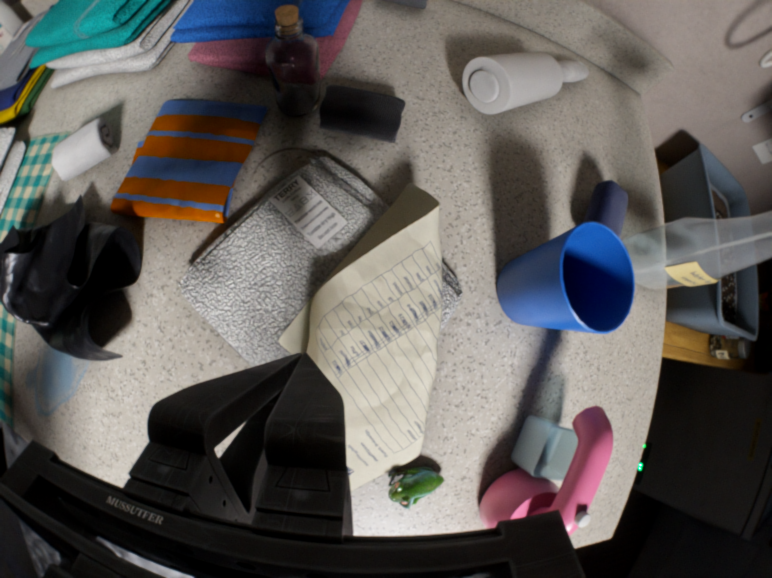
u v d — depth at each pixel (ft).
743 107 0.707
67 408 0.616
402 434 0.680
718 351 1.284
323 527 0.170
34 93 0.626
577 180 0.891
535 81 0.703
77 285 0.560
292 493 0.191
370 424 0.672
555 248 0.549
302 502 0.184
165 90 0.747
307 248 0.687
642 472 3.454
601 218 0.750
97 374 0.647
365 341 0.664
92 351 0.542
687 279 0.667
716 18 0.423
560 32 0.909
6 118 0.556
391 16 0.875
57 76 0.627
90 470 0.605
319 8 0.615
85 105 0.701
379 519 0.711
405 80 0.845
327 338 0.634
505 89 0.679
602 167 0.917
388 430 0.674
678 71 0.816
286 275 0.677
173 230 0.718
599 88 0.978
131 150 0.718
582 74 0.881
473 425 0.767
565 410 0.806
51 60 0.514
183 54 0.766
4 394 0.559
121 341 0.670
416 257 0.637
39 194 0.651
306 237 0.688
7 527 1.022
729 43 0.476
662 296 0.905
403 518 0.719
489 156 0.851
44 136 0.663
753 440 1.747
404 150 0.817
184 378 0.687
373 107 0.685
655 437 3.475
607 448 0.525
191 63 0.767
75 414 0.619
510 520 0.172
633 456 0.829
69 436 0.605
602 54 0.921
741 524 1.354
